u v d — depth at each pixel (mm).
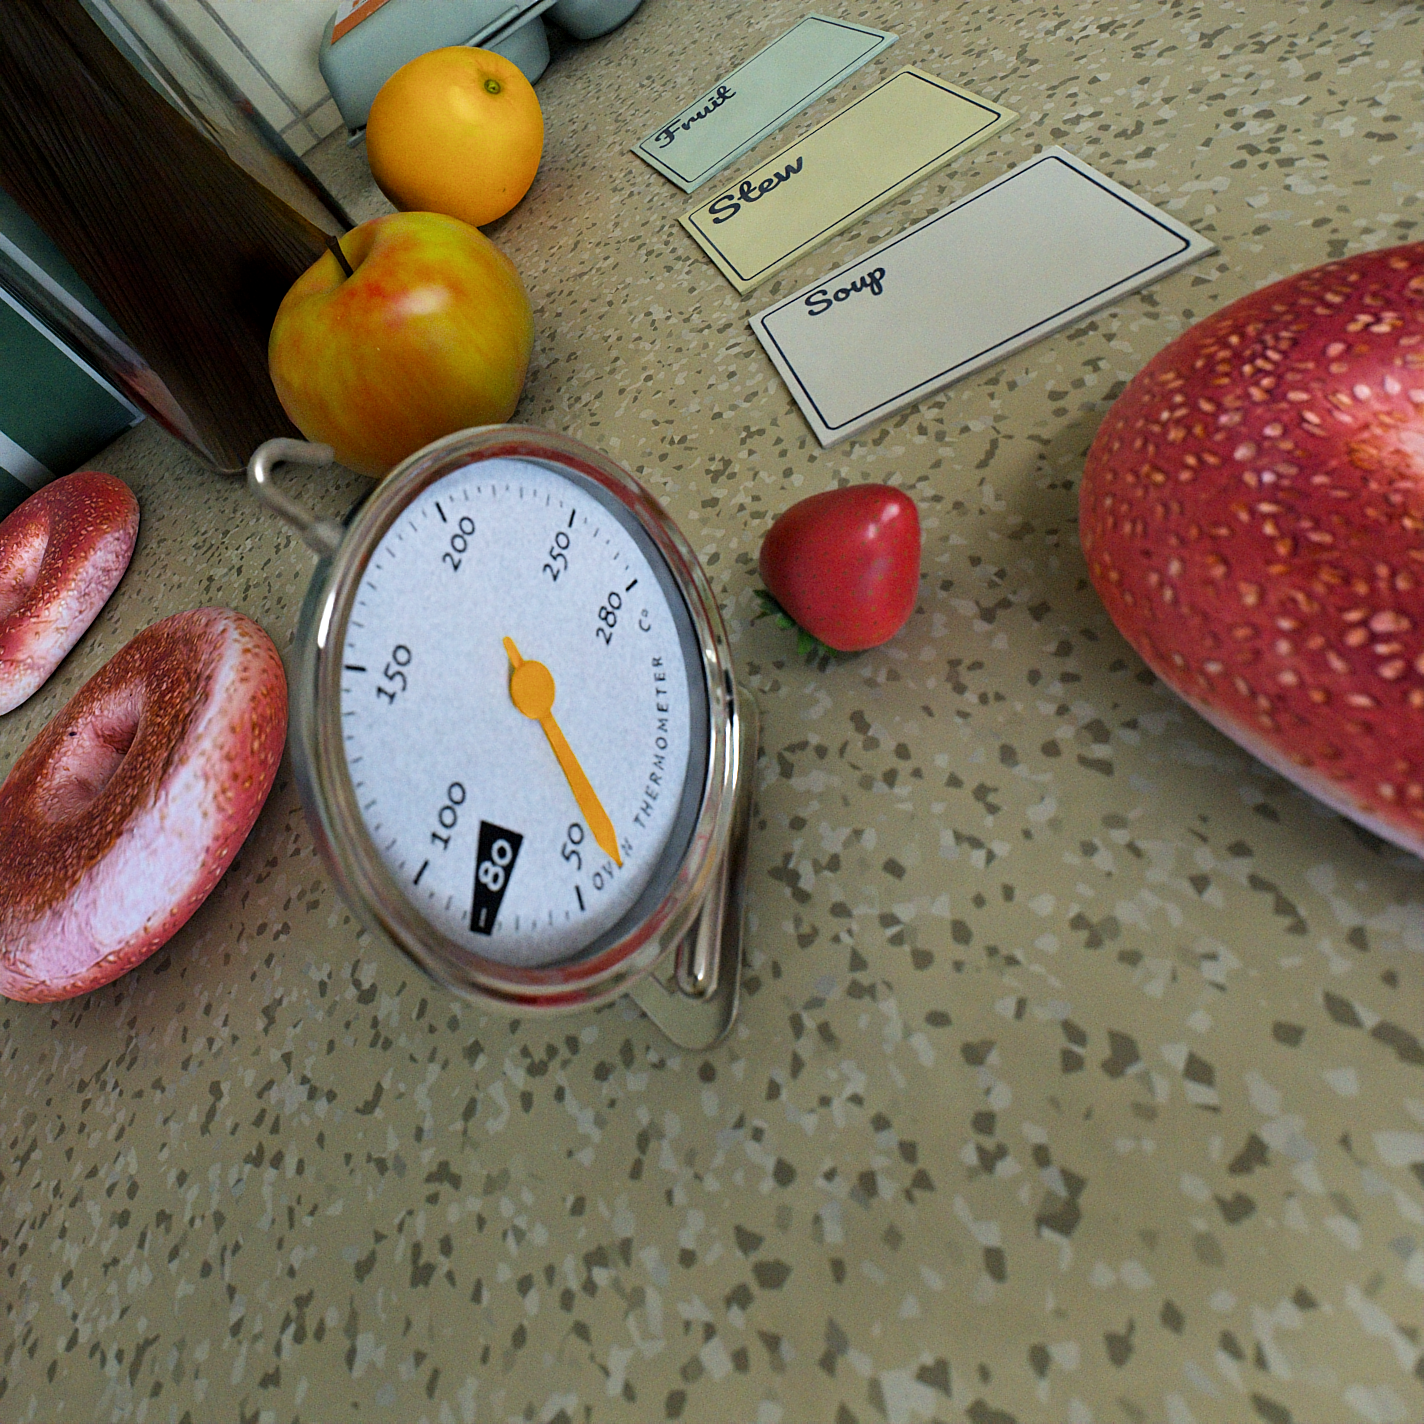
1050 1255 100
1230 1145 98
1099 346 171
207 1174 163
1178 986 108
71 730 247
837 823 141
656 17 410
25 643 314
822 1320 106
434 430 243
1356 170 164
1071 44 233
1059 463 160
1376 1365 84
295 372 245
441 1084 150
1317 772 101
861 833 139
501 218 361
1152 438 126
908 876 131
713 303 247
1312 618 102
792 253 239
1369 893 104
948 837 132
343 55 426
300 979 179
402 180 333
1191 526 115
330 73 433
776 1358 106
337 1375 131
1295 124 178
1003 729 137
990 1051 114
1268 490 112
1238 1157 97
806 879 139
